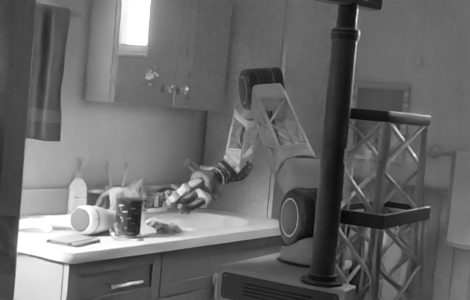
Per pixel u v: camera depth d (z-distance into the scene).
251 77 2.275
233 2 3.473
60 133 2.744
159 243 2.512
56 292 2.265
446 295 3.406
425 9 3.468
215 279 2.799
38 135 2.680
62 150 2.900
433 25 3.448
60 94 2.735
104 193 2.707
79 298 2.300
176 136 3.415
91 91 2.933
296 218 1.915
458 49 3.388
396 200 3.531
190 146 3.499
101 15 2.908
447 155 3.325
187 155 3.489
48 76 2.679
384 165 1.744
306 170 2.010
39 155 2.815
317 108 3.590
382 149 1.739
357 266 1.954
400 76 3.529
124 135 3.154
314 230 1.737
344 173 1.785
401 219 1.820
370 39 3.607
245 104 2.310
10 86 1.236
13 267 1.263
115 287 2.340
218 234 2.767
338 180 1.714
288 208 1.953
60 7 2.709
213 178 2.611
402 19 3.525
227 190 3.486
